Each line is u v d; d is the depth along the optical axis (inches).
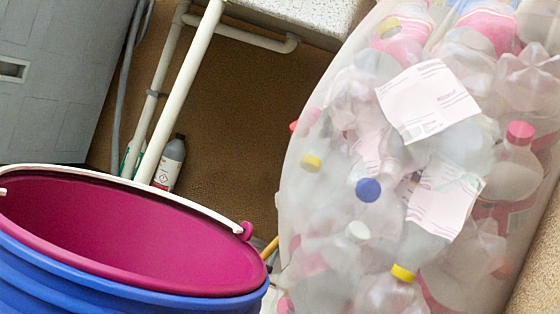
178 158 91.06
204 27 67.81
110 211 30.50
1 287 20.68
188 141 93.70
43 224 28.58
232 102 91.92
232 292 22.29
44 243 20.11
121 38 89.52
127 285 20.01
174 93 68.18
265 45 80.87
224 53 92.06
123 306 20.21
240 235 29.24
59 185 28.82
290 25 69.98
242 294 22.94
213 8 67.72
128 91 95.86
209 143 92.91
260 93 90.88
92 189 29.96
